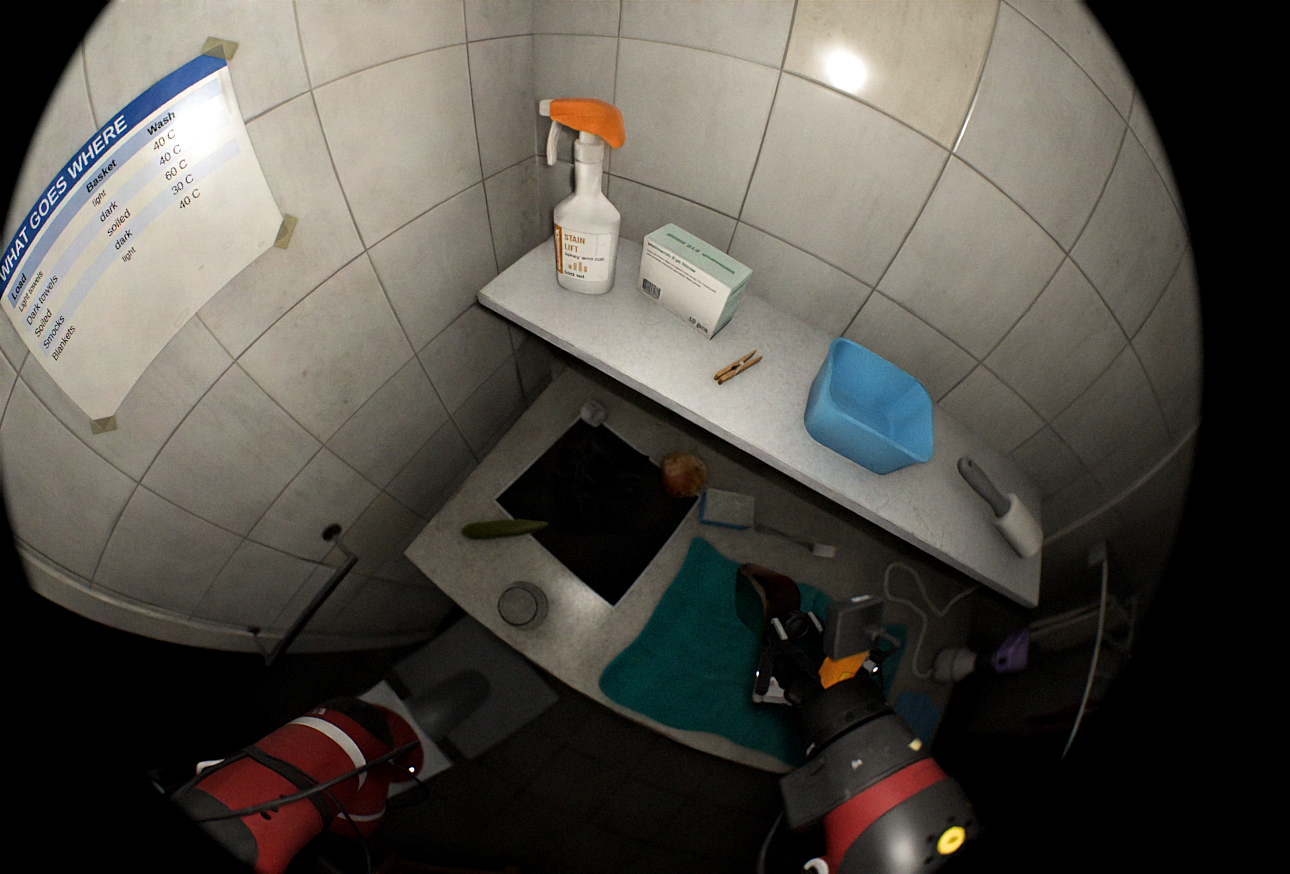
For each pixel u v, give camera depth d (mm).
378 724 257
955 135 190
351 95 240
